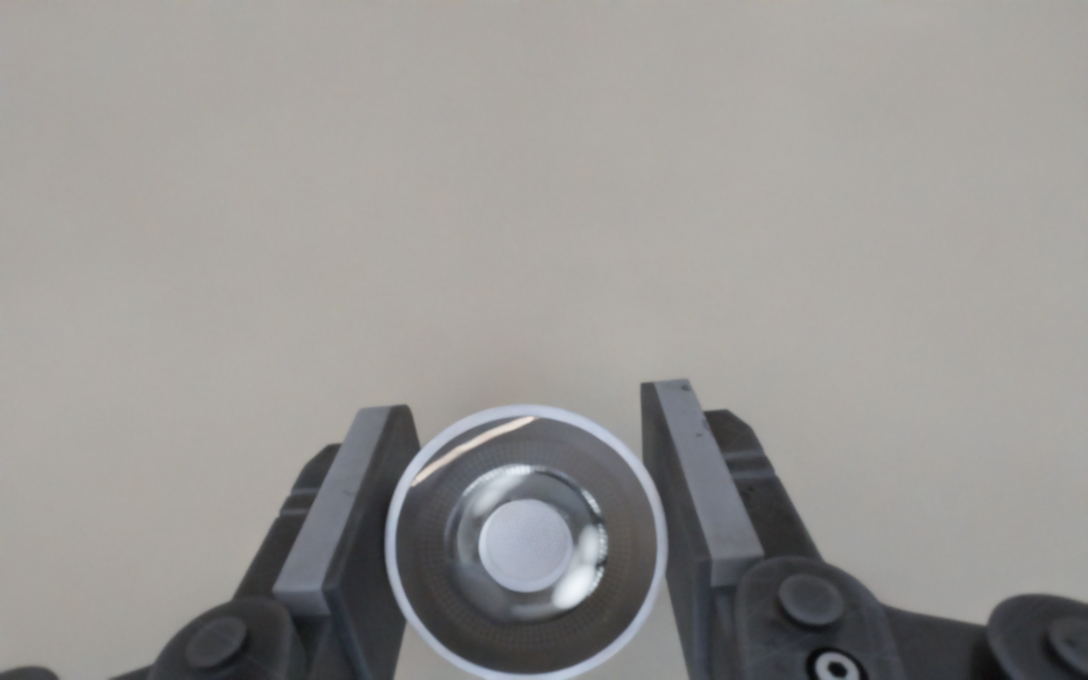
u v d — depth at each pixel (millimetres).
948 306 123
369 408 90
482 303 124
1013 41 125
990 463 122
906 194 124
